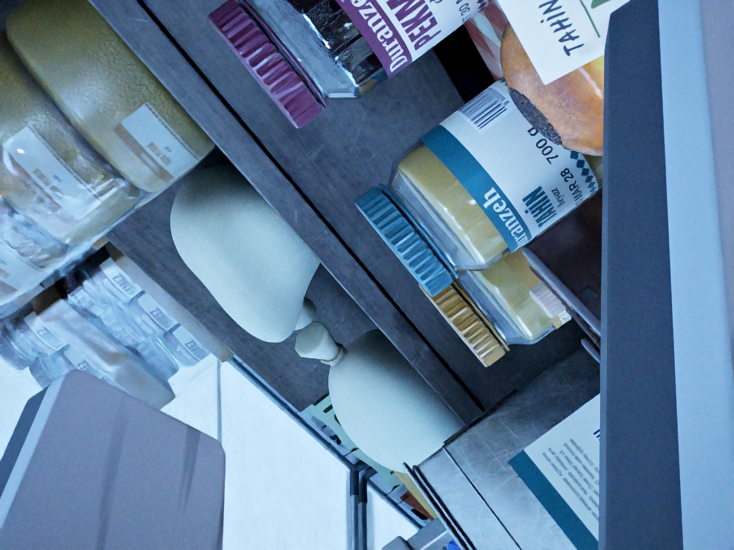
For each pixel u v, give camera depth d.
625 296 0.067
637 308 0.066
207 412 5.317
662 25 0.082
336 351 1.242
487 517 1.007
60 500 0.119
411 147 0.938
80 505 0.120
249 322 1.147
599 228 0.648
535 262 0.654
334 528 6.222
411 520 7.085
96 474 0.123
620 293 0.068
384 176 0.944
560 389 1.044
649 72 0.080
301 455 6.071
